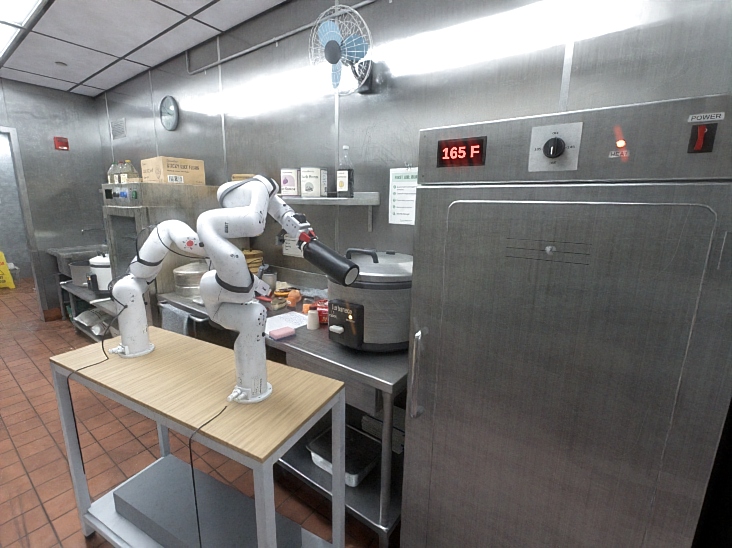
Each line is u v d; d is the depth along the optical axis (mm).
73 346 3393
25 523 1534
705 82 1110
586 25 1270
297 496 1713
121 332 1320
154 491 1435
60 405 1334
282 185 2043
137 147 3664
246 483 1786
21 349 3301
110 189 2267
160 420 1006
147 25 2416
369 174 1948
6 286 5446
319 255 1196
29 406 2401
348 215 2085
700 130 588
